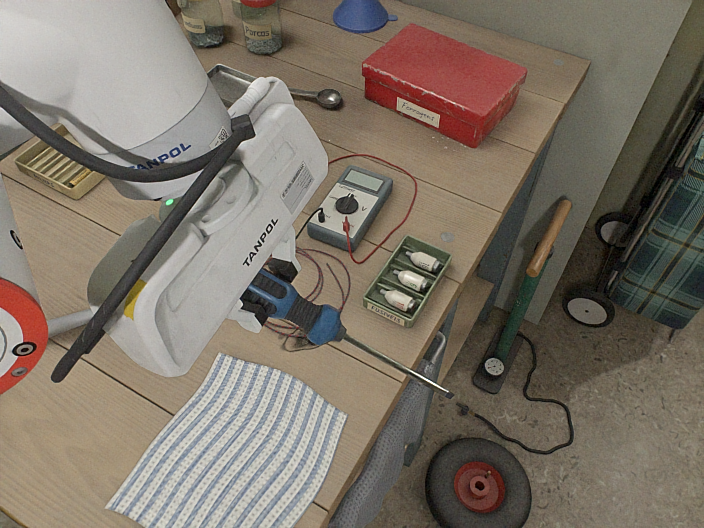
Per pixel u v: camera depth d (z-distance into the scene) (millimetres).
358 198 897
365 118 1056
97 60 273
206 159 318
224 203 369
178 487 668
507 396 1689
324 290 832
